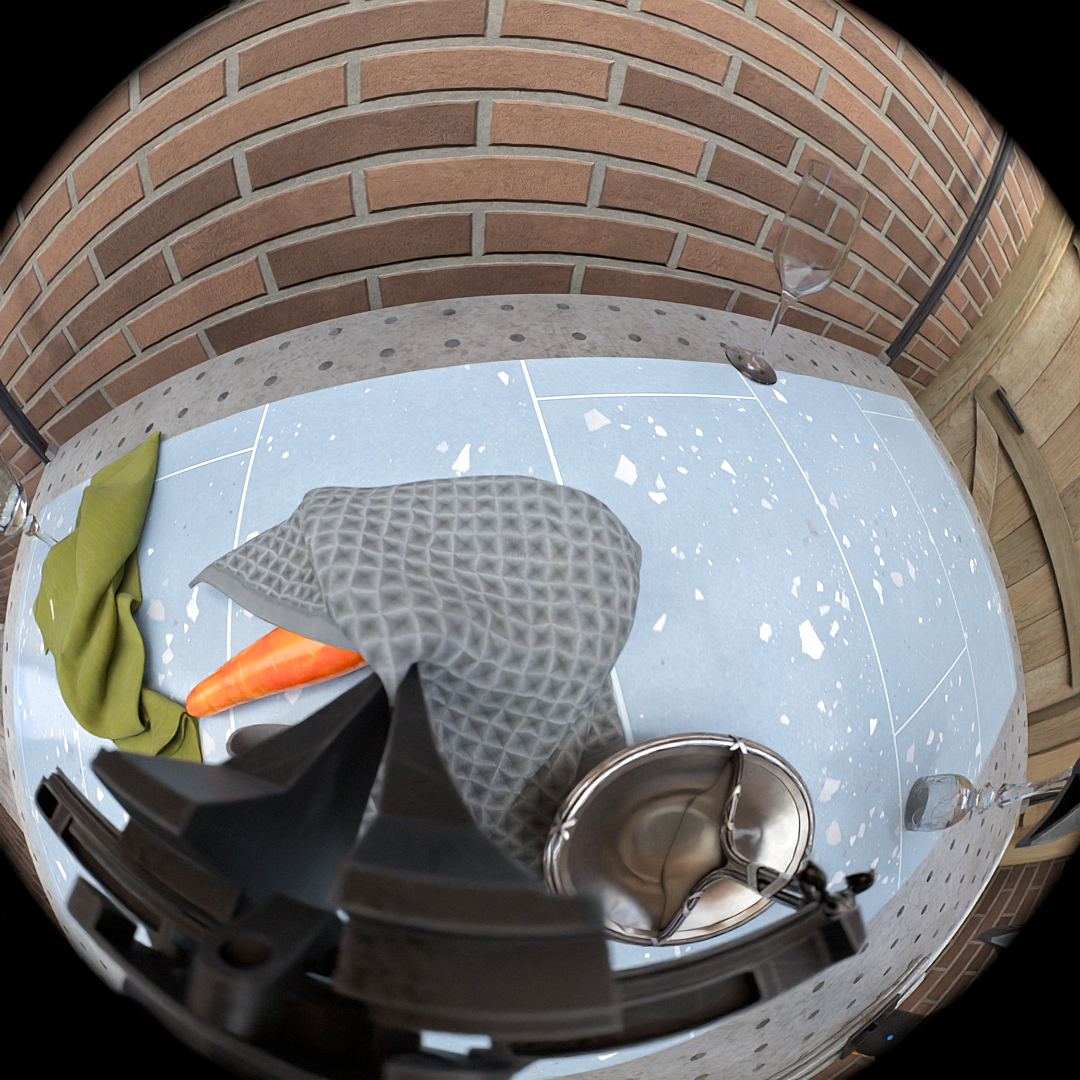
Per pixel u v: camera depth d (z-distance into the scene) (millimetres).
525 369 253
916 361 484
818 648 182
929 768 140
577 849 97
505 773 122
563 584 138
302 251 242
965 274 226
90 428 199
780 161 194
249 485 190
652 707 162
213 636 148
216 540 172
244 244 203
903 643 188
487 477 159
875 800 135
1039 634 265
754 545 208
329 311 317
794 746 155
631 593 147
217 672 124
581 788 103
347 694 77
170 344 248
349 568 106
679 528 207
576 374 256
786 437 259
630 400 249
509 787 122
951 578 225
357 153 171
